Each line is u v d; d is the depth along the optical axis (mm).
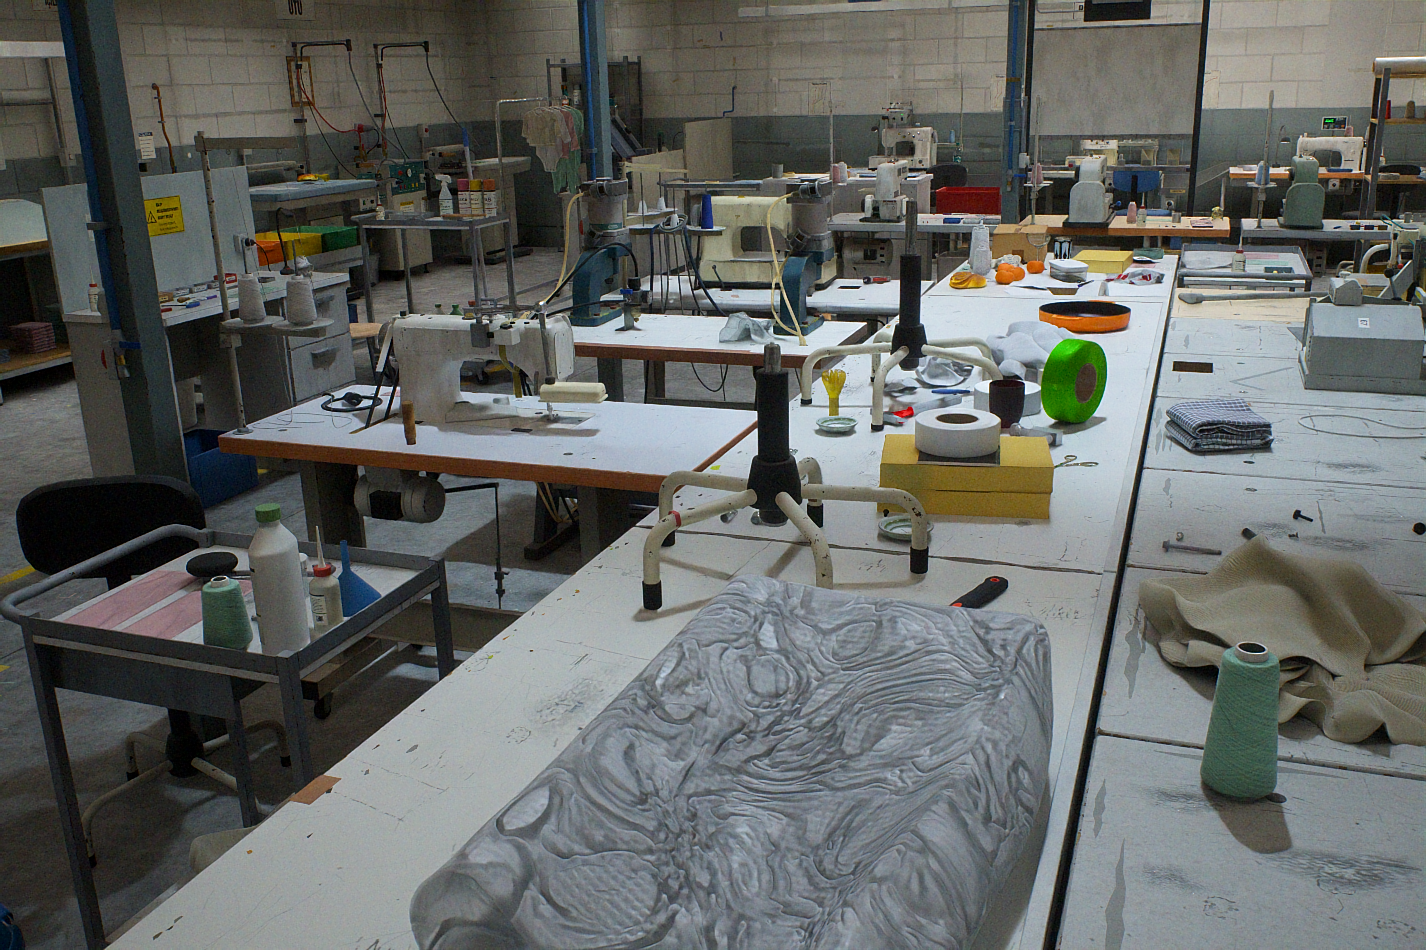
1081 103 8134
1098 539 2209
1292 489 2399
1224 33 9907
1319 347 3091
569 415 3127
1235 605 1747
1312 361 3106
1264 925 1192
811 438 2869
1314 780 1430
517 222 12547
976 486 2326
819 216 4130
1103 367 2937
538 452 2824
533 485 5157
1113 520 2299
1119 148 10416
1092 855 1306
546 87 12030
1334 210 9989
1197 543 2144
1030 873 1300
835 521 2335
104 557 2231
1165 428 2761
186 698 1973
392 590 2069
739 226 4965
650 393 5145
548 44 11899
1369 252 4121
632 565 2153
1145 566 2055
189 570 2174
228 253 5547
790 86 11218
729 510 2010
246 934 1240
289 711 1861
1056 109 8197
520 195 12451
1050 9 10300
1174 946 1168
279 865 1350
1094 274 4987
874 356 3348
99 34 2676
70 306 4787
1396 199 8802
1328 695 1559
